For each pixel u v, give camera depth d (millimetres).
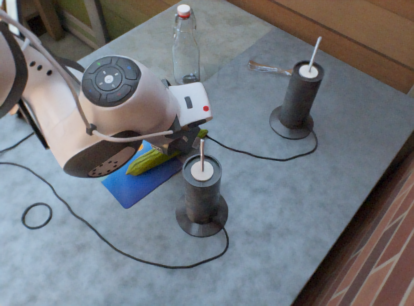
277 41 938
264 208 651
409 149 966
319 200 664
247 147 732
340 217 645
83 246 601
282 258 597
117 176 680
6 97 278
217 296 559
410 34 803
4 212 633
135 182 674
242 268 586
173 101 506
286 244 612
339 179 692
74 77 452
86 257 590
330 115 790
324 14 920
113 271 578
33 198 651
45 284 563
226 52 906
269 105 803
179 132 511
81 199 652
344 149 735
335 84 848
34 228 614
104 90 395
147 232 618
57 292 556
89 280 568
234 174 693
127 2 1540
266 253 602
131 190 663
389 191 805
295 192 673
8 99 282
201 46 917
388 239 453
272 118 770
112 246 598
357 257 579
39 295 553
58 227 619
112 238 610
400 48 839
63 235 611
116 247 601
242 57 897
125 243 606
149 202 652
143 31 947
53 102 445
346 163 715
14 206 640
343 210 653
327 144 742
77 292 557
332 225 635
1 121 754
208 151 723
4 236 607
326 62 894
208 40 932
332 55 984
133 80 399
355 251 646
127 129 440
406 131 768
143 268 582
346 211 652
